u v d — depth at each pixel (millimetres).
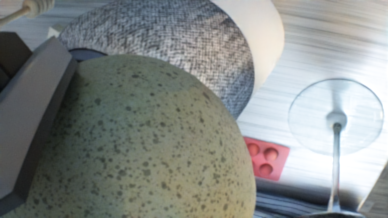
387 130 225
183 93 54
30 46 307
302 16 201
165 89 53
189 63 120
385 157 240
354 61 205
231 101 141
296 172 283
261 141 275
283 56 224
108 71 53
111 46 117
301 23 205
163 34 119
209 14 144
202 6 146
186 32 126
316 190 288
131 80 52
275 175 293
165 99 51
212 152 51
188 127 50
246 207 57
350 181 268
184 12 135
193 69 120
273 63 204
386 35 185
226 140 55
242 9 167
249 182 59
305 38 210
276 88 241
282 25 207
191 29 129
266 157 276
